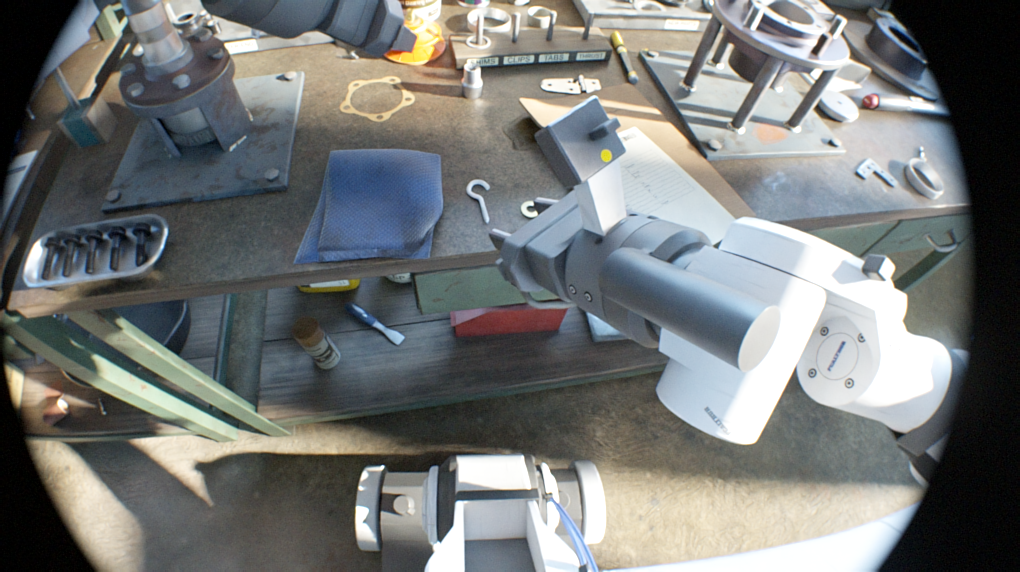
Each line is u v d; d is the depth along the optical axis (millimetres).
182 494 1080
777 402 1299
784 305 209
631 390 1307
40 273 426
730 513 1123
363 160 524
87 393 1050
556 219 373
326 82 644
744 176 577
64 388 1049
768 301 211
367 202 511
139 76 457
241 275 457
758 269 215
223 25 732
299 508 1090
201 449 1149
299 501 1099
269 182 517
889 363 221
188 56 462
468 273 578
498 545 516
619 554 1066
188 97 452
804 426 1259
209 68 464
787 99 673
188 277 453
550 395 1289
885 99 679
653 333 281
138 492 1068
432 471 626
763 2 558
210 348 1148
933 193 578
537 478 615
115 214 495
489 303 666
